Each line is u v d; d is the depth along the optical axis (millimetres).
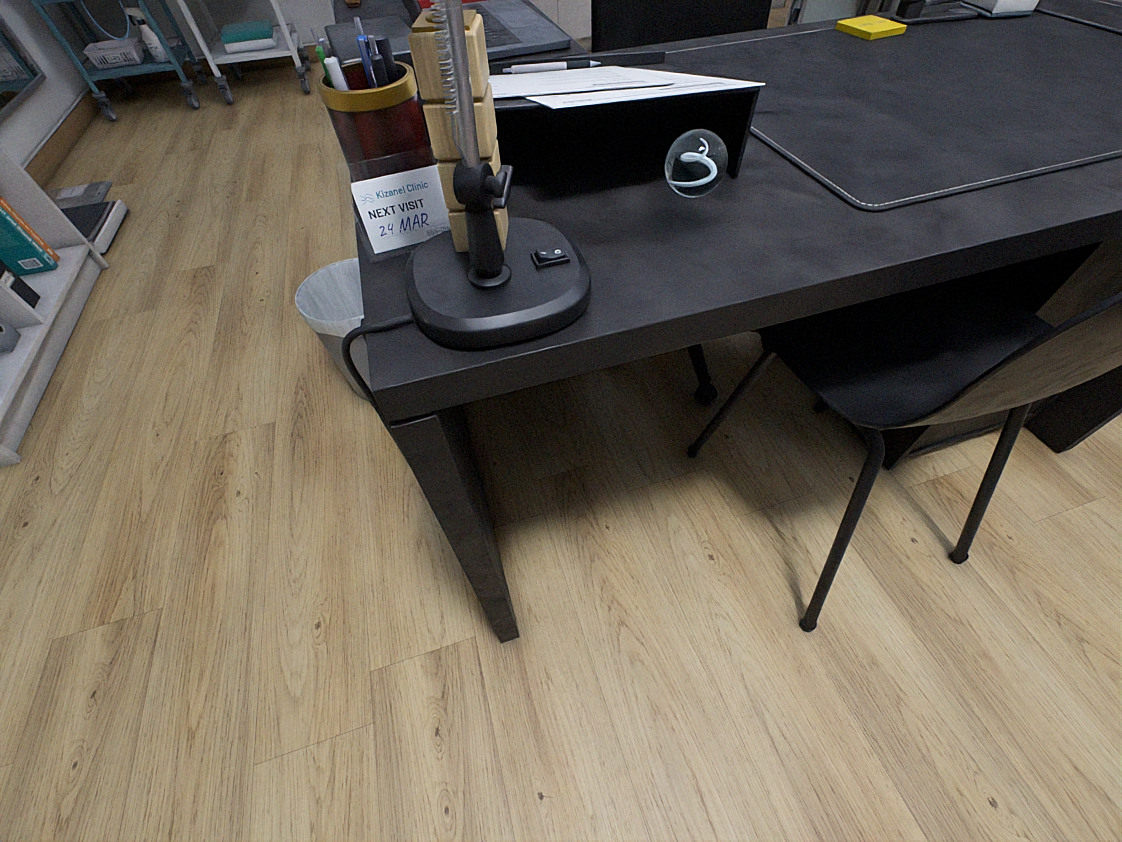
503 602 755
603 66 706
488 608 755
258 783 803
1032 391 522
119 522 1110
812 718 836
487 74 331
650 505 1096
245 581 1016
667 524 1067
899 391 696
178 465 1203
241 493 1148
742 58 750
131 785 806
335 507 1117
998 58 717
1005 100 622
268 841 757
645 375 1343
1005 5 818
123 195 2081
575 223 478
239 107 2670
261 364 1415
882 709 841
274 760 822
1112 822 742
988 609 937
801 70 710
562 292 370
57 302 1476
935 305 804
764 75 702
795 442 1190
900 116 602
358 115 404
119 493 1158
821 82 679
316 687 889
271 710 868
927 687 860
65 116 2408
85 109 2575
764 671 883
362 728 847
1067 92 632
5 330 1330
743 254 437
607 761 807
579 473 1154
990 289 802
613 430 1230
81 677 911
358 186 424
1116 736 808
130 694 891
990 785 773
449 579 1005
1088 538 1019
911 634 914
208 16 2687
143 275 1710
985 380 475
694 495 1109
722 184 517
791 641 913
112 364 1434
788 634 920
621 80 523
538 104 443
